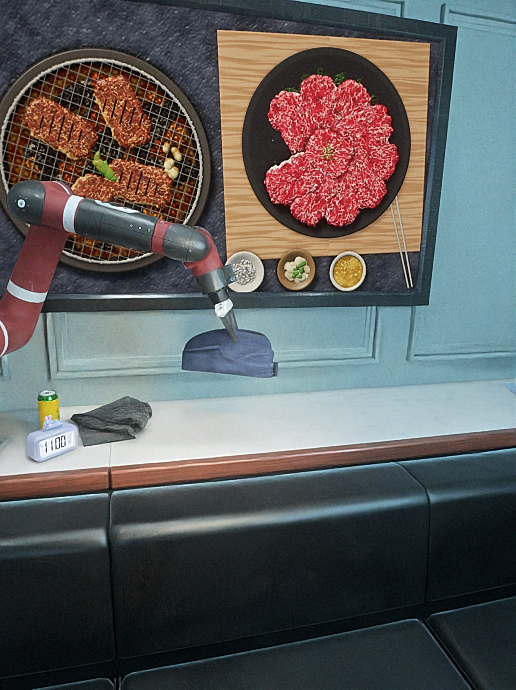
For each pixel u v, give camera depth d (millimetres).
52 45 1410
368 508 1325
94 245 1580
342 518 1304
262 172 1654
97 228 1165
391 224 1818
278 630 1301
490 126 1895
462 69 1809
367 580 1338
